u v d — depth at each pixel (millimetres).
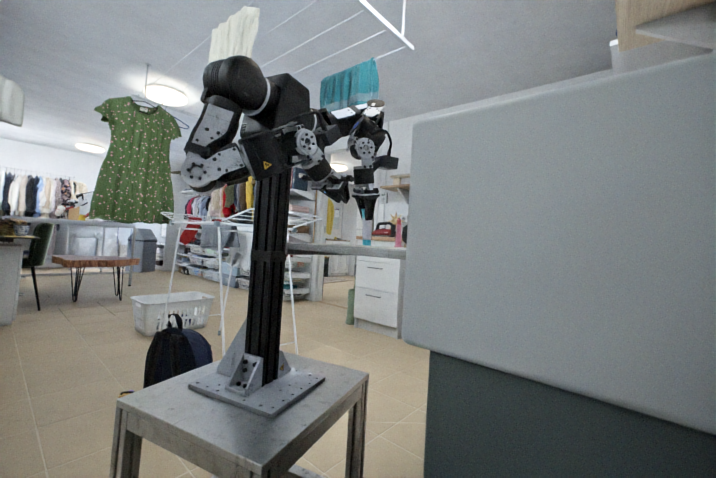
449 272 422
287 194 831
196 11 2063
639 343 297
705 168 278
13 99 2080
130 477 692
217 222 1771
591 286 323
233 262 2268
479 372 402
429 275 441
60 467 1117
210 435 587
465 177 417
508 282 374
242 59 649
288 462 584
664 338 287
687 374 277
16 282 2630
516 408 372
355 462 875
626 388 301
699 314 274
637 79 312
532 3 1834
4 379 1711
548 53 2284
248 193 4595
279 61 2597
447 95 3013
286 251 786
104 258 3603
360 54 2435
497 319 379
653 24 889
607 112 325
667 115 296
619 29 931
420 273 450
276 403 696
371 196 862
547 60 2367
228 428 611
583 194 333
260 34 2260
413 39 2218
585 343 323
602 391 312
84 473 1095
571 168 341
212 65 665
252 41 1516
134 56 2648
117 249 6577
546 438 351
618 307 308
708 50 1161
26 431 1299
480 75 2627
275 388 765
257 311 785
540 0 1810
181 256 6565
